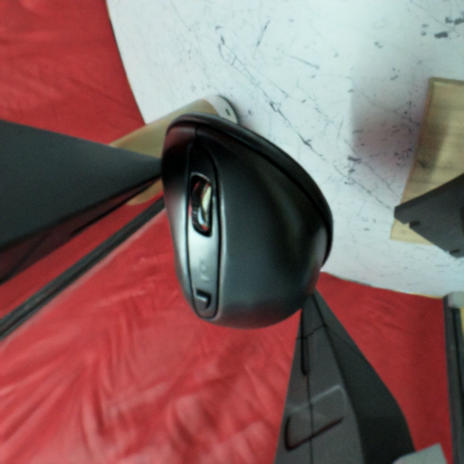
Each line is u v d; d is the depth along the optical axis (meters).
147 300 0.189
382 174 0.158
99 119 0.264
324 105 0.147
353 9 0.114
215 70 0.174
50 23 0.159
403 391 0.129
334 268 0.305
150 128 0.104
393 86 0.126
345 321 0.239
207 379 0.117
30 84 0.140
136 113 0.360
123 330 0.134
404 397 0.122
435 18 0.102
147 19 0.194
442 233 0.136
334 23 0.121
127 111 0.334
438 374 0.146
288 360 0.164
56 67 0.176
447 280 0.221
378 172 0.158
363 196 0.176
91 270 0.187
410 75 0.120
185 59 0.188
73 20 0.194
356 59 0.126
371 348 0.187
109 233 0.253
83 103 0.227
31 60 0.139
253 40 0.145
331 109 0.147
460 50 0.104
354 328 0.225
